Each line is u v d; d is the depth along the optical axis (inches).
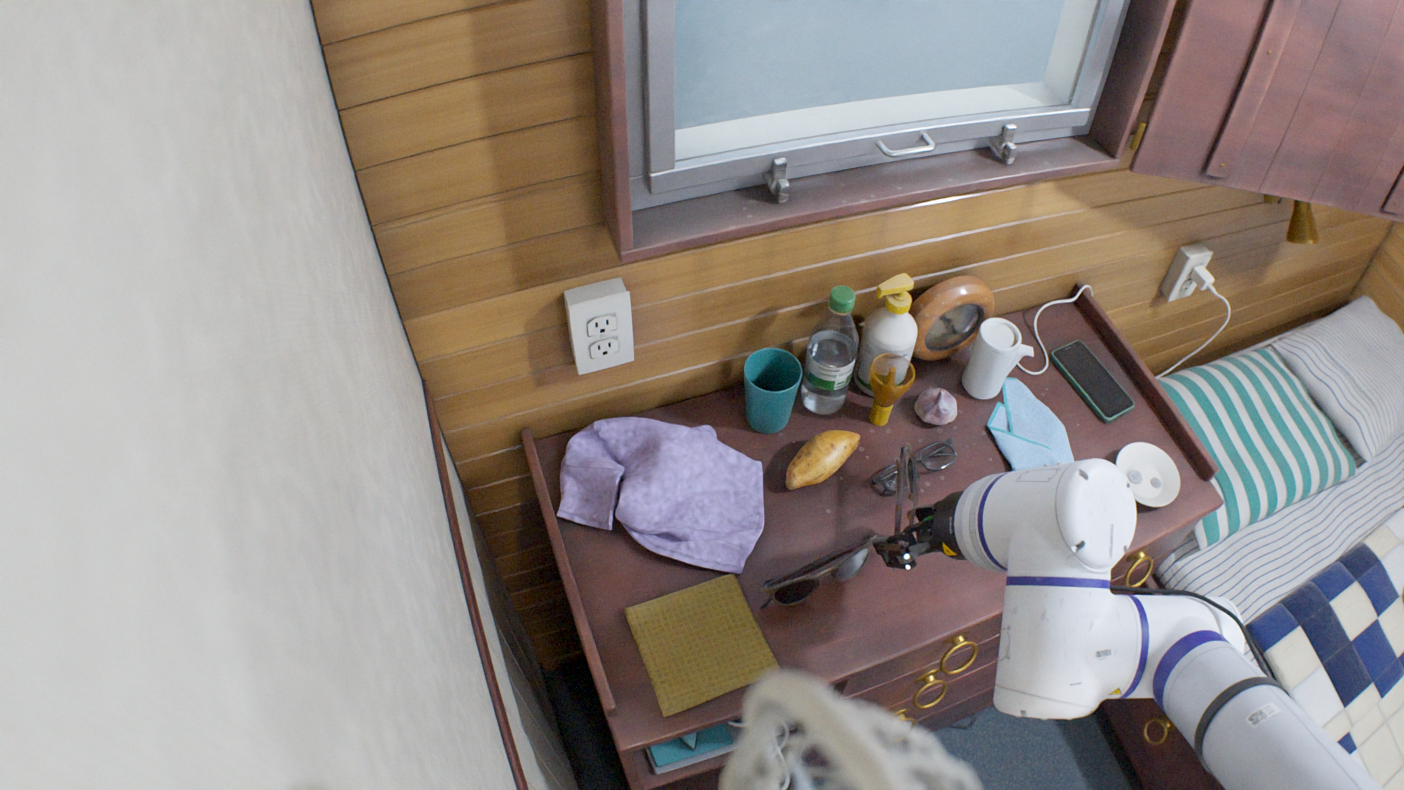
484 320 37.02
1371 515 56.36
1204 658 23.59
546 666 68.83
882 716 7.52
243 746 7.14
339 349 19.35
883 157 37.35
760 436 45.19
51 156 5.59
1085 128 40.21
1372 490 57.97
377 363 25.33
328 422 16.21
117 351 6.74
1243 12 31.19
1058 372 48.64
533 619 61.11
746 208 35.27
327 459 15.29
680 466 41.81
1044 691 26.02
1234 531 53.45
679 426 43.57
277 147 16.07
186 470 7.99
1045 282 50.66
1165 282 56.05
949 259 45.45
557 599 59.92
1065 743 66.15
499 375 40.08
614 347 39.46
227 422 9.83
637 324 40.85
